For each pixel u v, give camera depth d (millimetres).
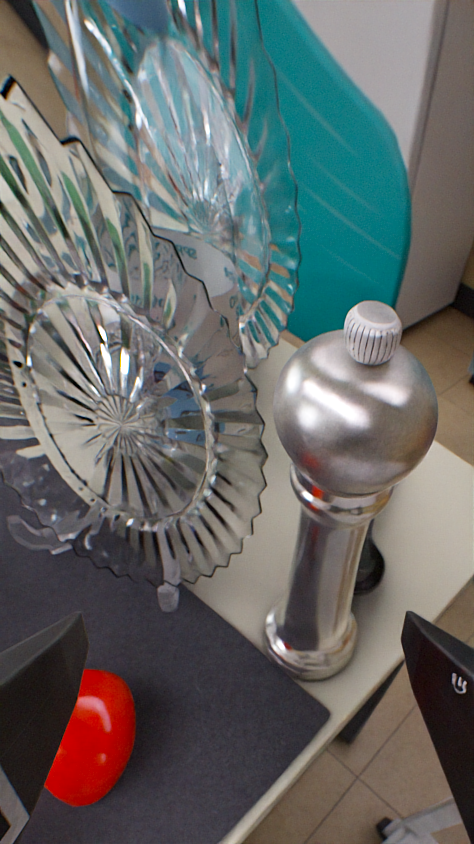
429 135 1421
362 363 153
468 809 105
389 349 147
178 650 312
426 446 167
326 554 223
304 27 529
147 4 233
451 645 111
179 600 331
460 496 435
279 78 552
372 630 349
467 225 1810
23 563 324
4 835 88
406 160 1402
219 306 290
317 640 289
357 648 339
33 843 248
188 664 309
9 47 2139
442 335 1998
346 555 226
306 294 637
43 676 96
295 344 1789
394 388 152
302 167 567
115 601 321
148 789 269
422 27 1306
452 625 1276
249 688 308
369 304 146
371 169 526
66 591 320
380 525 401
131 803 264
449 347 1961
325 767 1035
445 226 1698
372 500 190
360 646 340
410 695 1154
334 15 1411
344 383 149
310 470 167
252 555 364
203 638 320
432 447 462
